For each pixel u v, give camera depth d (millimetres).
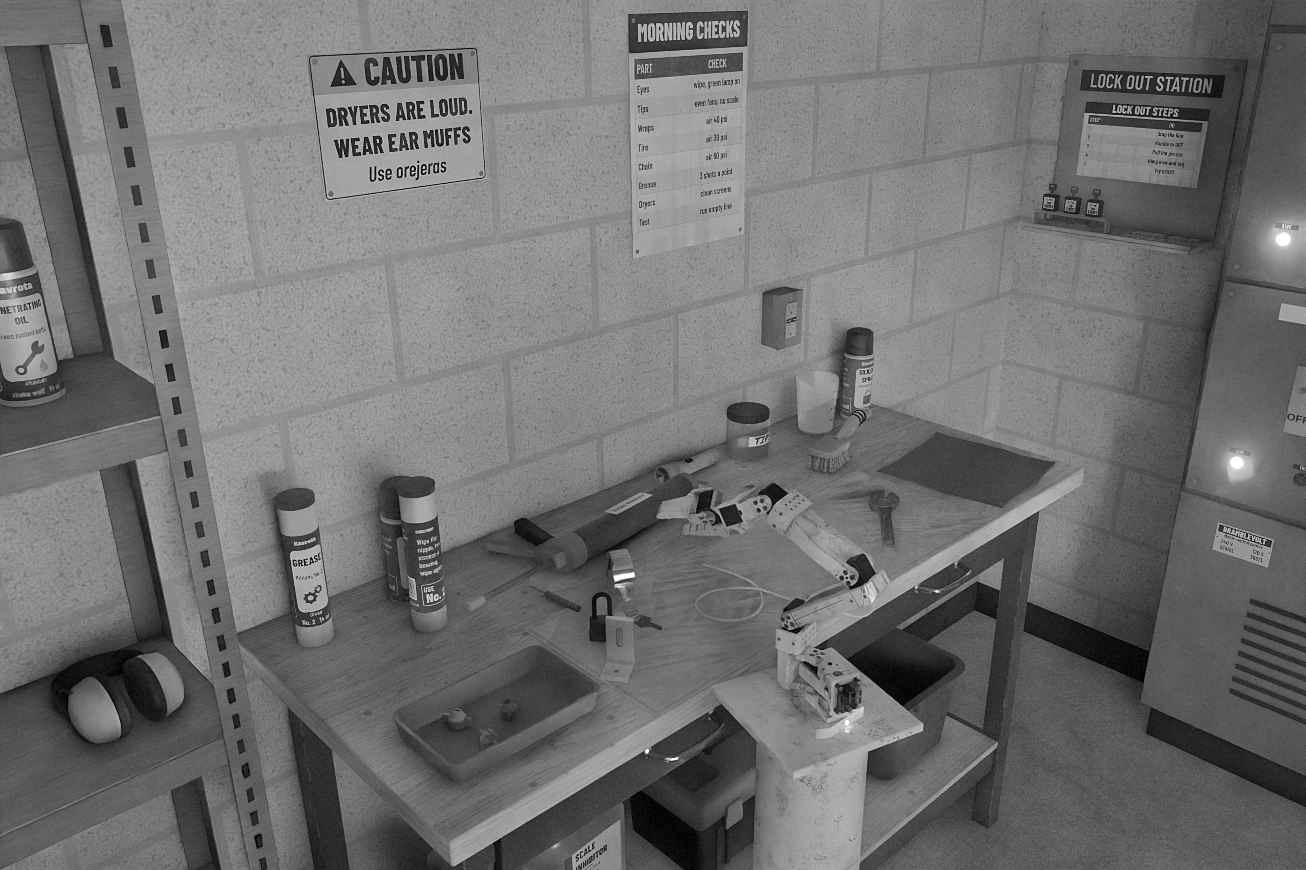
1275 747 2523
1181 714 2676
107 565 1486
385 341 1690
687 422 2226
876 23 2295
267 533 1639
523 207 1800
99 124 1333
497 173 1747
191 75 1390
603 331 1998
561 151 1823
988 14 2568
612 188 1921
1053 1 2701
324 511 1697
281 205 1517
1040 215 2876
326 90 1514
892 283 2596
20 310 1179
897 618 1926
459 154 1687
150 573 1527
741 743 2128
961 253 2772
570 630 1639
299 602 1577
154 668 1339
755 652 1579
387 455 1749
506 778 1332
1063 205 2812
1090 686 3000
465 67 1653
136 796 1281
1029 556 2246
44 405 1215
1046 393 3001
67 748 1320
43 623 1448
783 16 2098
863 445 2294
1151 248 2537
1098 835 2473
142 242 1116
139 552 1508
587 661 1562
